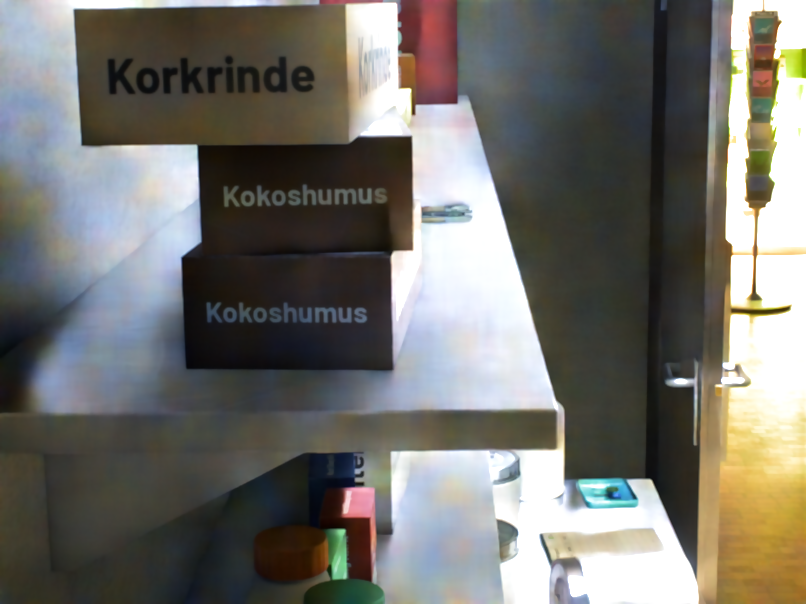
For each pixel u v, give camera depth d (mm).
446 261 969
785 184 10305
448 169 1500
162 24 628
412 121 2112
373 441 620
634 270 3965
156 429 622
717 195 2860
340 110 629
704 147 2889
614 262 3962
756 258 8716
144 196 1085
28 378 680
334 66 626
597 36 3842
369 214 679
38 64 803
